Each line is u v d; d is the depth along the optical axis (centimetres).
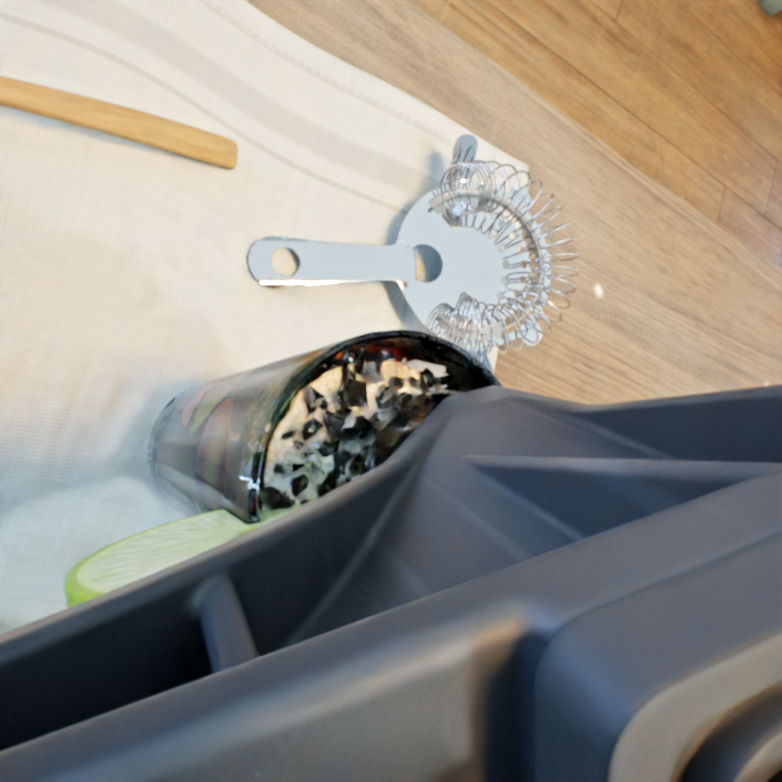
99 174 24.7
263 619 5.2
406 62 31.0
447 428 10.1
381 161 30.1
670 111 157.1
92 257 24.4
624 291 36.8
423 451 9.2
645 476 5.6
